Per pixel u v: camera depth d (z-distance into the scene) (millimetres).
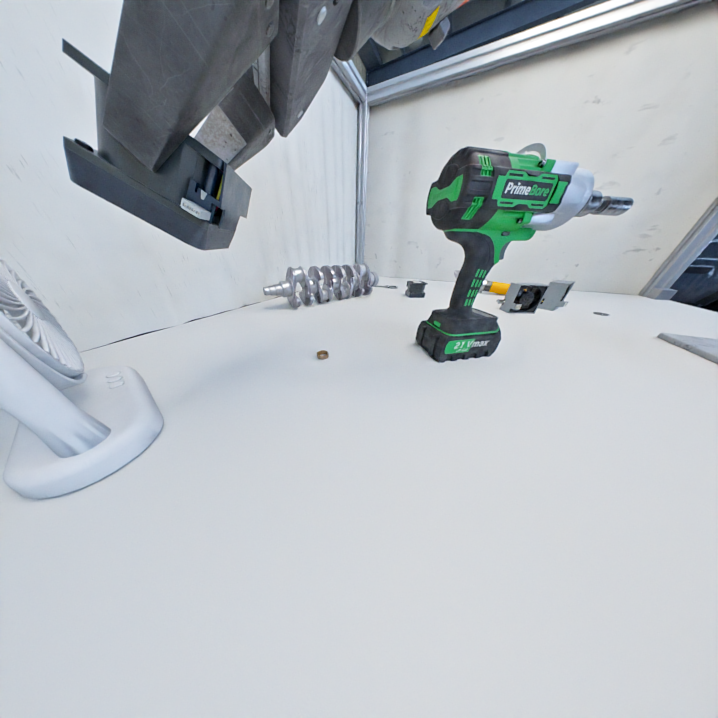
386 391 237
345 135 796
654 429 190
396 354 319
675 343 354
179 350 327
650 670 81
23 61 231
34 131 249
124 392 196
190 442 174
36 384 118
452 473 152
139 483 144
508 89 656
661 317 499
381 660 83
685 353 328
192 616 92
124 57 70
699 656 84
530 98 645
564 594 99
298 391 236
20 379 112
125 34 66
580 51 572
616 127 601
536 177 189
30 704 75
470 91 696
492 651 85
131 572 105
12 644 86
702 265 1296
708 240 596
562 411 210
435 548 114
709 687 78
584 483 146
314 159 679
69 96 262
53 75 248
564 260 788
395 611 94
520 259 846
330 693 77
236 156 145
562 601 97
